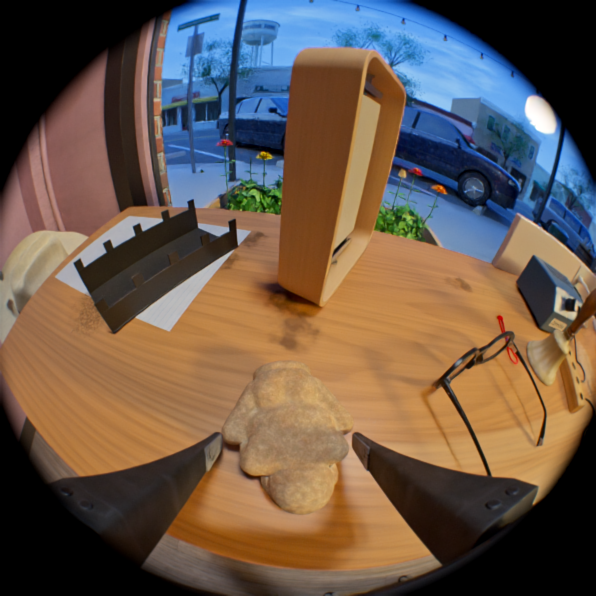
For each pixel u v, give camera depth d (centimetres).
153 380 16.3
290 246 19.6
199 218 37.5
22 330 15.1
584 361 19.1
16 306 21.4
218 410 15.6
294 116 12.4
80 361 15.6
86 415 12.3
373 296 26.5
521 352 21.4
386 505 11.0
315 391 13.5
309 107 11.5
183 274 24.7
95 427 11.9
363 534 9.4
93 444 10.8
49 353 14.9
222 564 35.7
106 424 12.5
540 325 24.3
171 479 5.6
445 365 20.0
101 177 42.1
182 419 14.5
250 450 10.4
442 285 29.8
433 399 17.3
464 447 13.7
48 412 10.5
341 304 25.0
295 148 13.9
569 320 20.5
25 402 9.4
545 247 29.7
